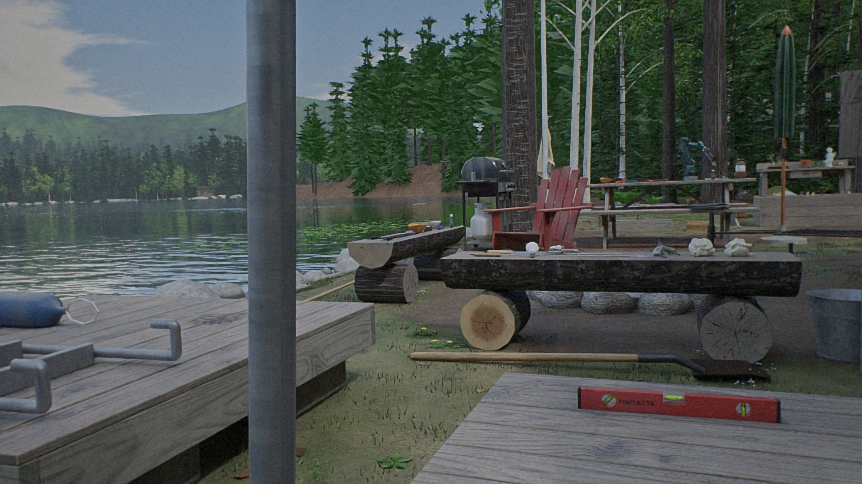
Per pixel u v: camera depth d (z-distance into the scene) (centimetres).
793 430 144.7
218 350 186.9
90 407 140.4
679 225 1054.0
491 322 299.1
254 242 52.7
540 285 296.0
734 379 245.3
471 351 299.9
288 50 51.5
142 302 278.5
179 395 153.7
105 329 223.8
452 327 352.6
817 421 149.0
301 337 204.4
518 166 909.5
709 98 1525.5
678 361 252.1
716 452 133.9
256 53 50.8
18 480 116.4
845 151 246.1
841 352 263.0
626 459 131.8
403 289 422.3
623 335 320.4
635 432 145.7
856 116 243.8
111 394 149.1
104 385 156.5
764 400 148.9
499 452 137.3
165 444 149.4
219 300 275.9
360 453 188.7
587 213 730.2
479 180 699.3
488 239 750.8
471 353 279.7
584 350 294.5
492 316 298.6
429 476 127.2
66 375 166.9
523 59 894.8
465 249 746.0
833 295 282.0
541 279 292.4
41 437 123.9
